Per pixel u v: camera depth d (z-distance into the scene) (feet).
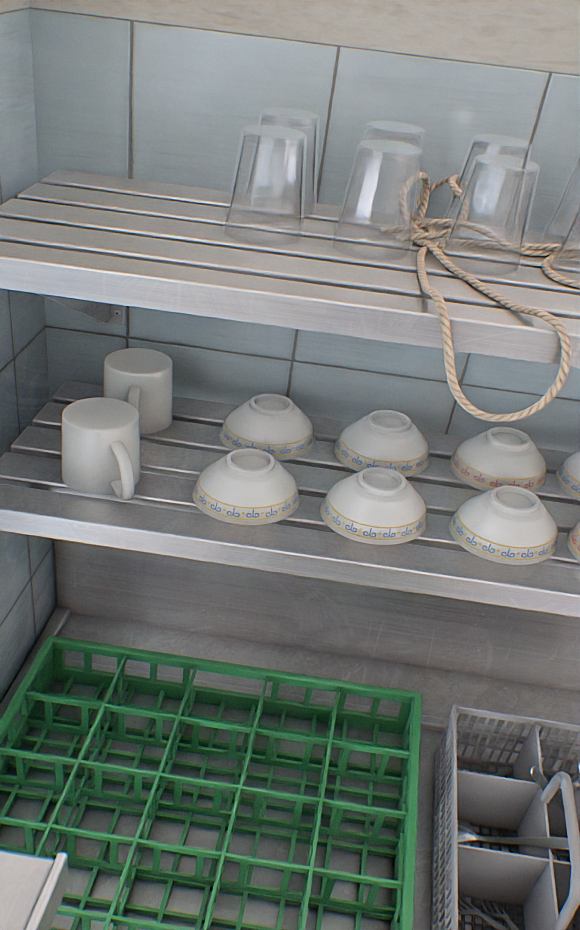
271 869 3.531
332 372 3.664
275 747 3.975
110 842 3.290
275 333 3.586
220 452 3.441
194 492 3.112
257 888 3.363
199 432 3.506
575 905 2.950
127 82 3.062
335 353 3.608
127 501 3.117
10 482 3.131
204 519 3.020
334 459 3.434
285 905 3.409
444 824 3.540
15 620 4.075
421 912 3.440
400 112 3.012
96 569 4.434
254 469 3.009
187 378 3.770
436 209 3.198
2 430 3.463
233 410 3.496
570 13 2.771
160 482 3.183
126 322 3.640
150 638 4.553
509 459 3.320
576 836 3.072
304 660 4.529
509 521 2.959
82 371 3.814
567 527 3.203
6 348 3.340
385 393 3.694
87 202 2.902
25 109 3.082
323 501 3.130
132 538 2.919
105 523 2.908
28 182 3.231
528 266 2.835
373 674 4.493
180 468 3.273
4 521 2.944
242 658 4.497
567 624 4.264
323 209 3.101
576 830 3.094
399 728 4.146
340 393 3.721
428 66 2.914
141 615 4.600
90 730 3.662
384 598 4.310
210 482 3.043
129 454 3.044
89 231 2.663
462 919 3.423
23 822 3.279
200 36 2.944
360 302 2.393
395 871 3.528
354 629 4.467
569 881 3.344
